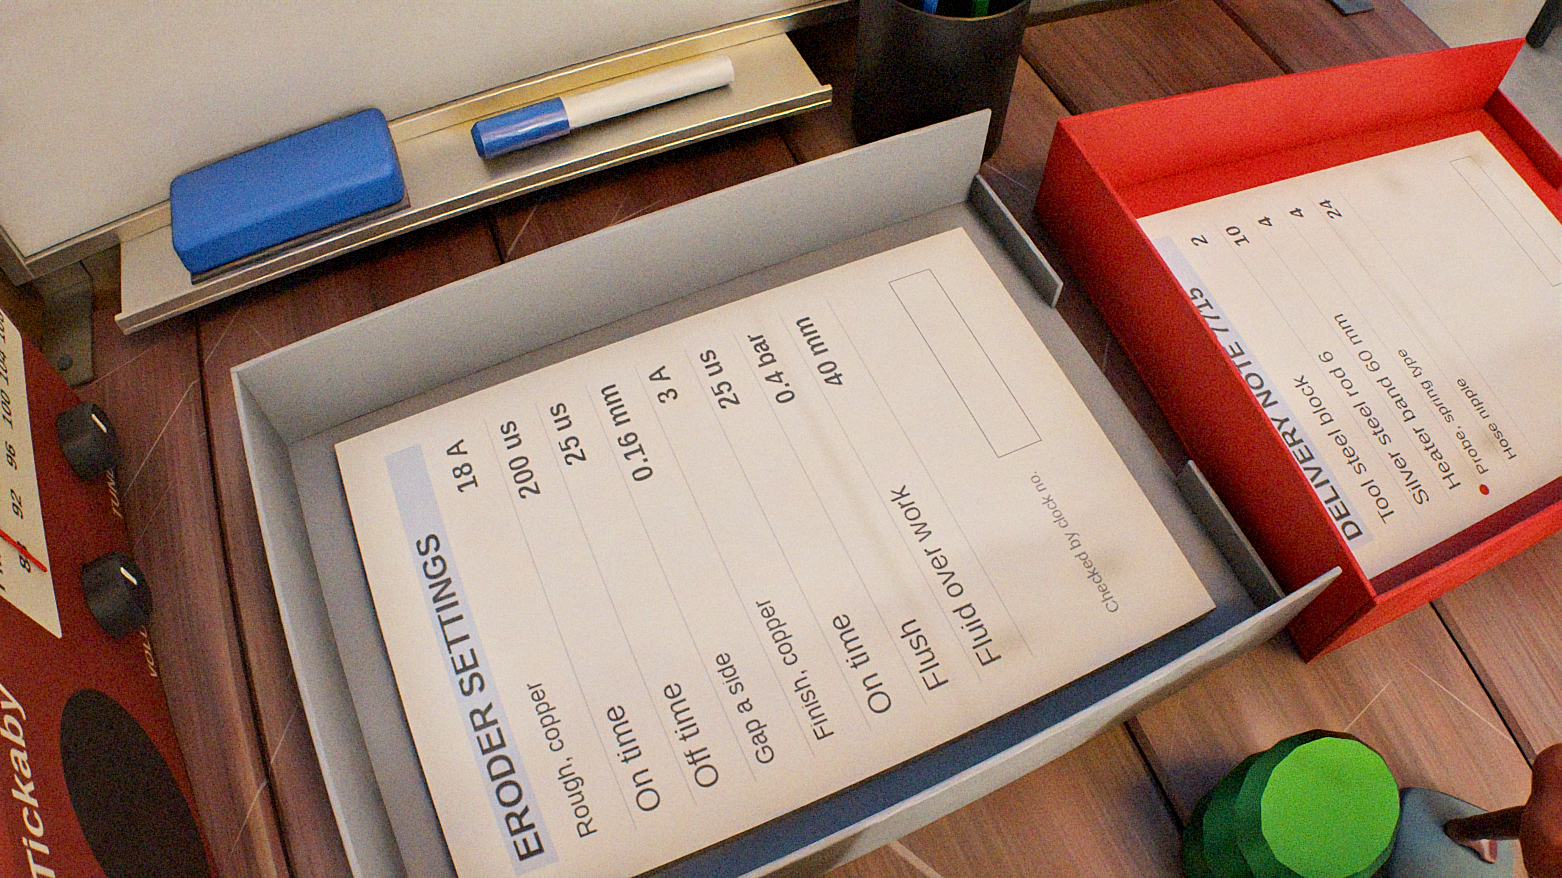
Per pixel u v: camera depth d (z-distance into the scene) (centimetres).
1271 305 49.7
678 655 39.0
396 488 42.2
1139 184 53.6
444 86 49.4
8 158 40.5
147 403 45.7
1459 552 42.9
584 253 43.6
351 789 33.1
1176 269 50.6
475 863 34.7
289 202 44.4
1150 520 42.3
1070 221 49.5
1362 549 42.9
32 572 30.4
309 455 44.1
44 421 36.6
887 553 41.3
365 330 41.2
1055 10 63.9
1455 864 35.4
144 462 44.1
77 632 32.2
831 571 40.9
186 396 46.0
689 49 53.5
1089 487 43.0
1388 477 44.8
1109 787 38.1
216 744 37.7
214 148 46.0
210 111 44.3
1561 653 40.8
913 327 46.9
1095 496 42.8
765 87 52.8
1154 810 37.6
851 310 47.3
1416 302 50.3
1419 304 50.2
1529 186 55.7
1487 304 50.5
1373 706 39.7
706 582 40.5
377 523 41.3
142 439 44.7
